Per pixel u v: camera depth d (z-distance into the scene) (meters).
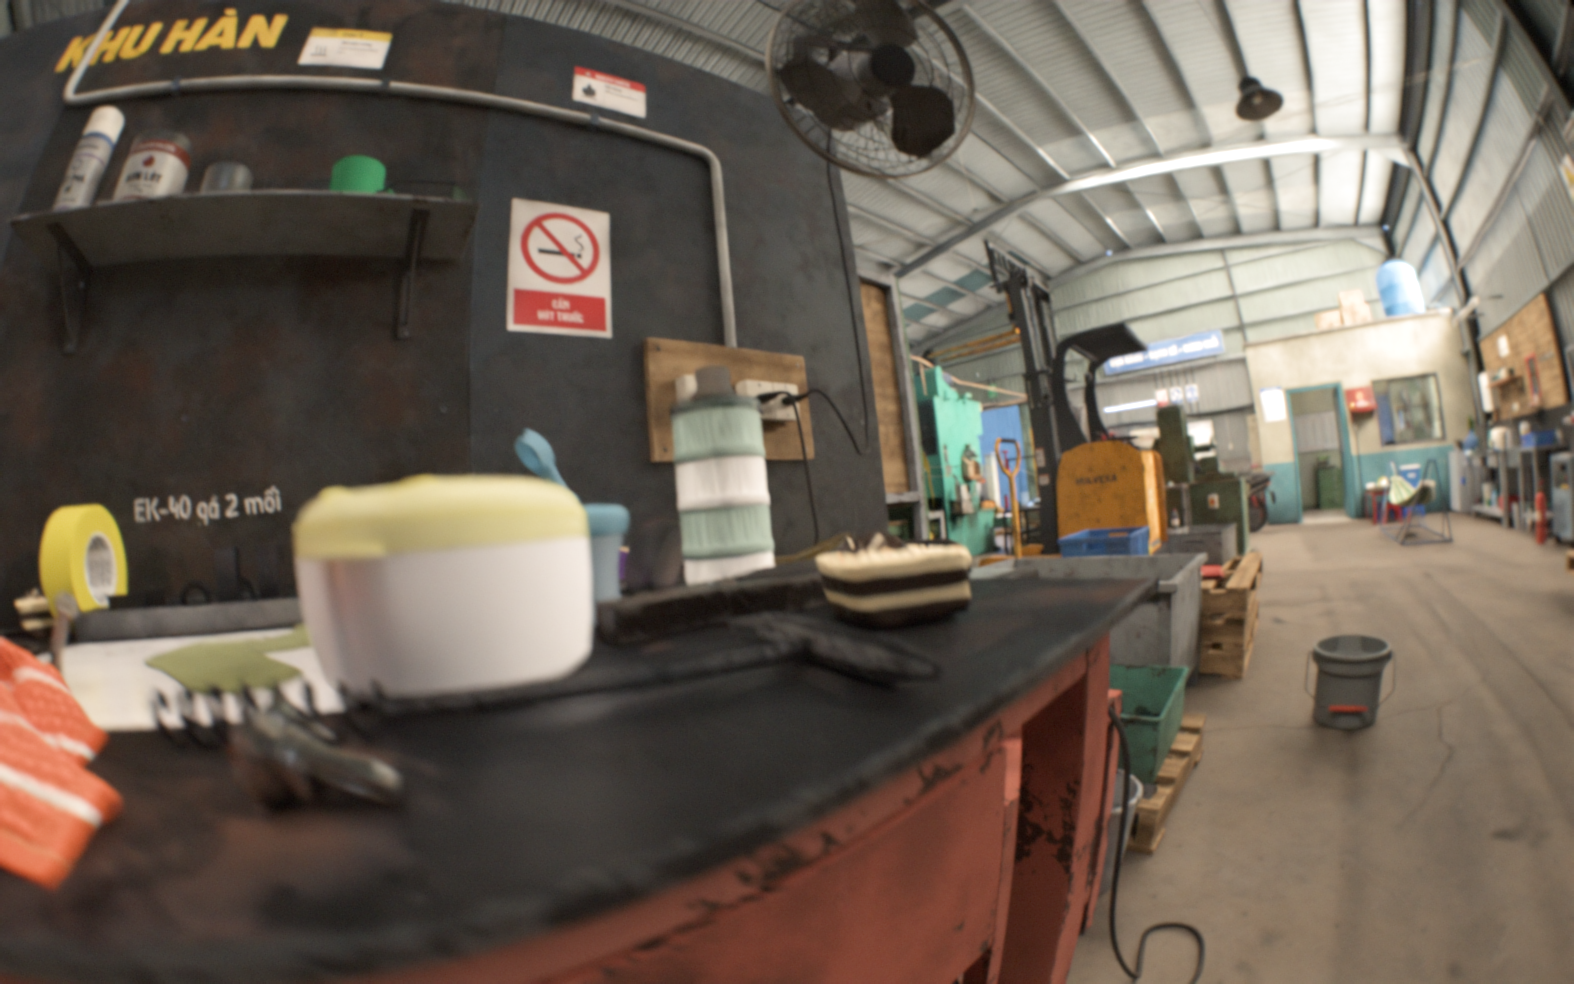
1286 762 1.032
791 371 1.118
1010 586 0.391
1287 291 7.267
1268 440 6.131
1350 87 2.794
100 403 0.405
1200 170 6.124
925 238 9.531
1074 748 0.312
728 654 0.225
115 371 0.419
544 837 0.108
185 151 0.388
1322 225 6.244
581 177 0.878
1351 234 5.744
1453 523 3.053
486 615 0.200
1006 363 12.913
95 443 0.401
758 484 0.457
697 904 0.136
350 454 0.648
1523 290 1.443
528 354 0.815
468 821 0.113
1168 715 1.094
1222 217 7.424
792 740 0.161
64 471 0.365
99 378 0.401
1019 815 0.342
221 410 0.530
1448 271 3.127
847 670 0.220
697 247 1.022
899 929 0.188
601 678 0.200
